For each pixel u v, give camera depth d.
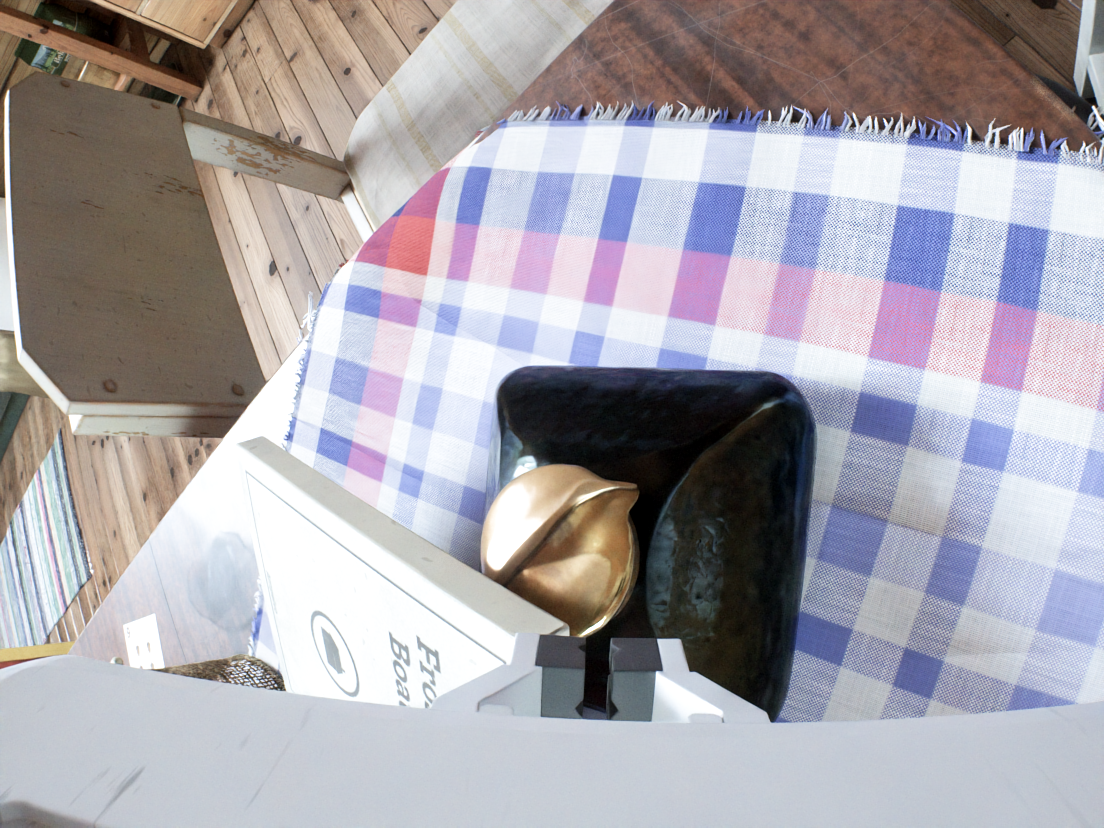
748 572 0.203
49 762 0.077
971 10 0.826
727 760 0.088
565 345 0.286
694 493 0.201
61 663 0.101
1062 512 0.183
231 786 0.079
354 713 0.098
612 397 0.232
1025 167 0.193
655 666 0.133
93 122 0.589
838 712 0.216
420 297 0.332
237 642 0.400
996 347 0.198
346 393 0.356
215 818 0.072
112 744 0.083
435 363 0.324
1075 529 0.181
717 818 0.077
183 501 0.443
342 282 0.362
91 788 0.074
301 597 0.282
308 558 0.264
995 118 0.200
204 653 0.421
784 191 0.240
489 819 0.077
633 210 0.273
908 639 0.206
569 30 0.668
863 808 0.077
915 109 0.215
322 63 1.613
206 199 1.859
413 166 0.760
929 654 0.202
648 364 0.265
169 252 0.561
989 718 0.094
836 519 0.223
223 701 0.097
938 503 0.205
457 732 0.094
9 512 2.718
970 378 0.202
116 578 2.029
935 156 0.210
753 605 0.203
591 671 0.218
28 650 1.897
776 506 0.205
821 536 0.225
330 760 0.086
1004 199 0.197
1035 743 0.085
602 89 0.285
